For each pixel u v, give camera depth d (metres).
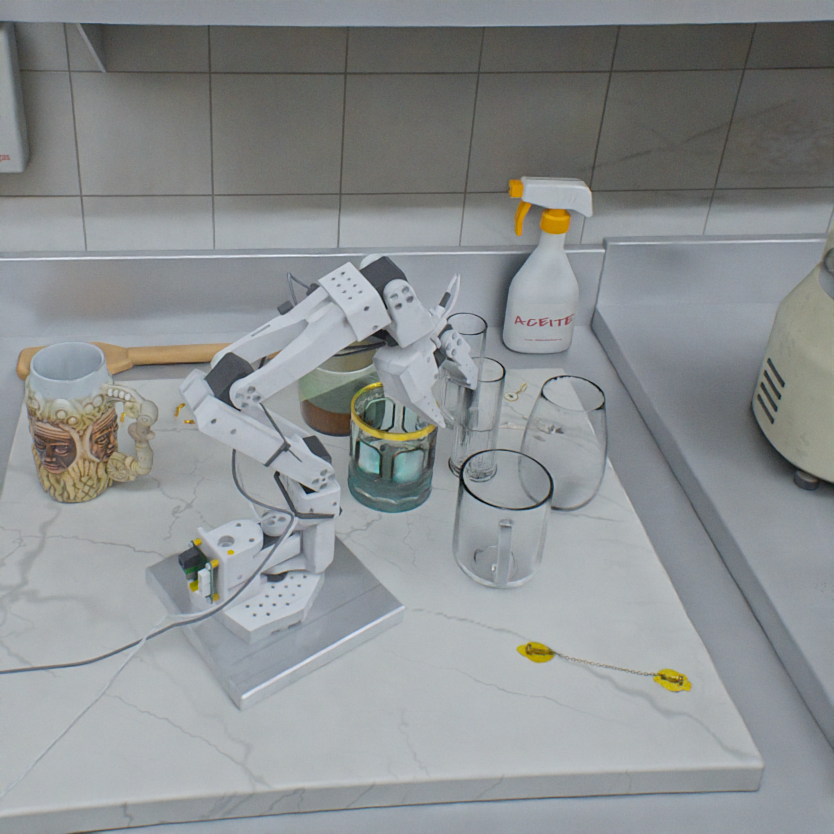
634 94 1.276
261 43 1.205
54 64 1.198
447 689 0.882
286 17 0.938
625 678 0.900
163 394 1.200
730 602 1.015
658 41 1.246
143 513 1.040
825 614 0.970
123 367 1.279
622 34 1.238
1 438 1.176
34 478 1.078
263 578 0.923
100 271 1.305
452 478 1.096
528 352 1.342
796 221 1.381
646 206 1.351
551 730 0.855
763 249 1.371
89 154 1.253
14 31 1.177
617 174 1.326
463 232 1.347
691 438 1.168
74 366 1.044
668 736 0.857
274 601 0.910
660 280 1.381
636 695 0.887
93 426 1.006
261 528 0.898
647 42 1.246
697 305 1.401
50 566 0.980
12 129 1.180
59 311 1.327
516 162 1.305
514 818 0.827
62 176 1.264
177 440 1.133
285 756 0.827
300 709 0.861
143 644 0.910
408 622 0.937
